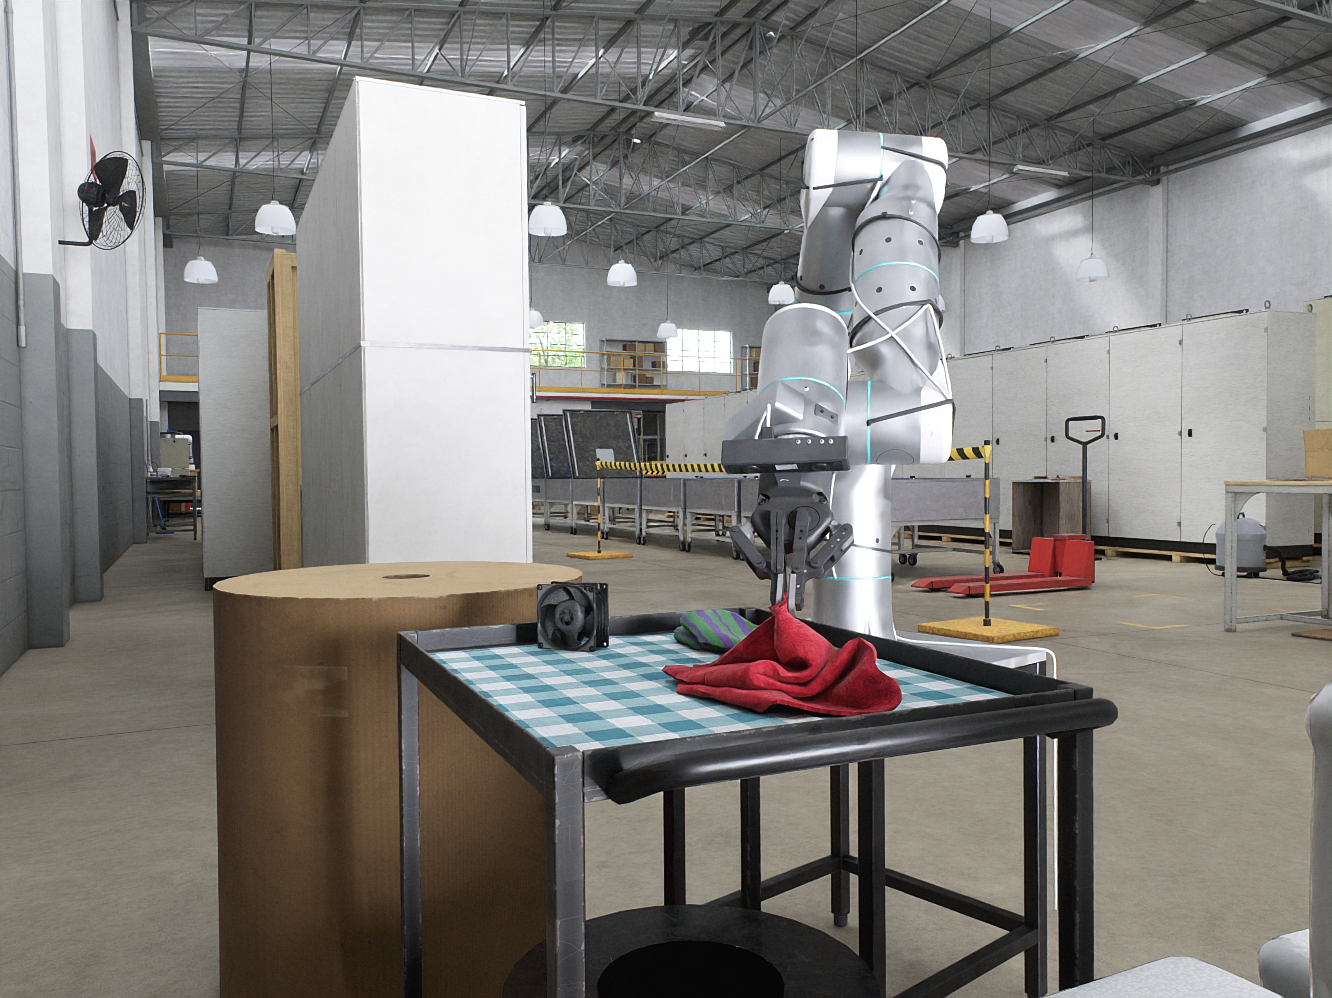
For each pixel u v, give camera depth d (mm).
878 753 720
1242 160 19331
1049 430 10665
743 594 7147
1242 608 6236
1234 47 16443
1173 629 5445
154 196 22309
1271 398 8534
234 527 7797
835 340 1141
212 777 2932
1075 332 23016
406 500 3624
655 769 664
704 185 25624
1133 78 17826
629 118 21591
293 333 6642
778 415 1054
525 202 3780
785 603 981
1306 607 6261
